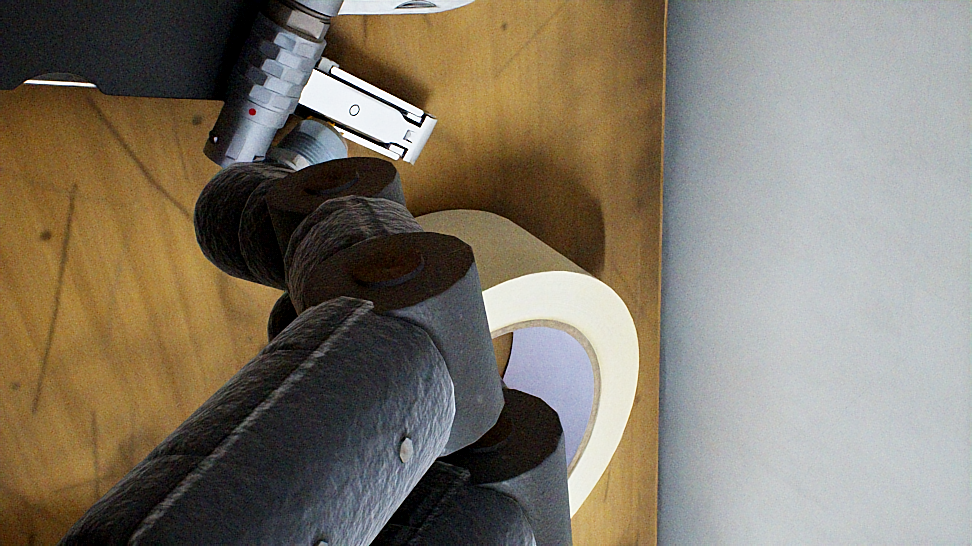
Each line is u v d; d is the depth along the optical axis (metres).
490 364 0.125
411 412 0.111
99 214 0.287
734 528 0.494
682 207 0.432
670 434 0.501
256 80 0.265
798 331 0.412
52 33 0.246
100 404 0.312
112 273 0.296
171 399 0.325
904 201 0.353
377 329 0.114
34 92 0.265
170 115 0.287
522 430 0.136
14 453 0.303
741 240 0.415
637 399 0.462
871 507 0.422
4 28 0.240
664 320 0.470
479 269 0.328
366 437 0.106
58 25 0.246
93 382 0.307
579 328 0.354
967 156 0.330
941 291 0.357
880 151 0.352
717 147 0.405
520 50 0.345
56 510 0.318
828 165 0.370
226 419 0.102
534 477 0.131
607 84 0.374
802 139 0.373
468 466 0.132
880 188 0.358
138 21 0.256
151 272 0.303
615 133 0.386
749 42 0.374
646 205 0.412
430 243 0.126
